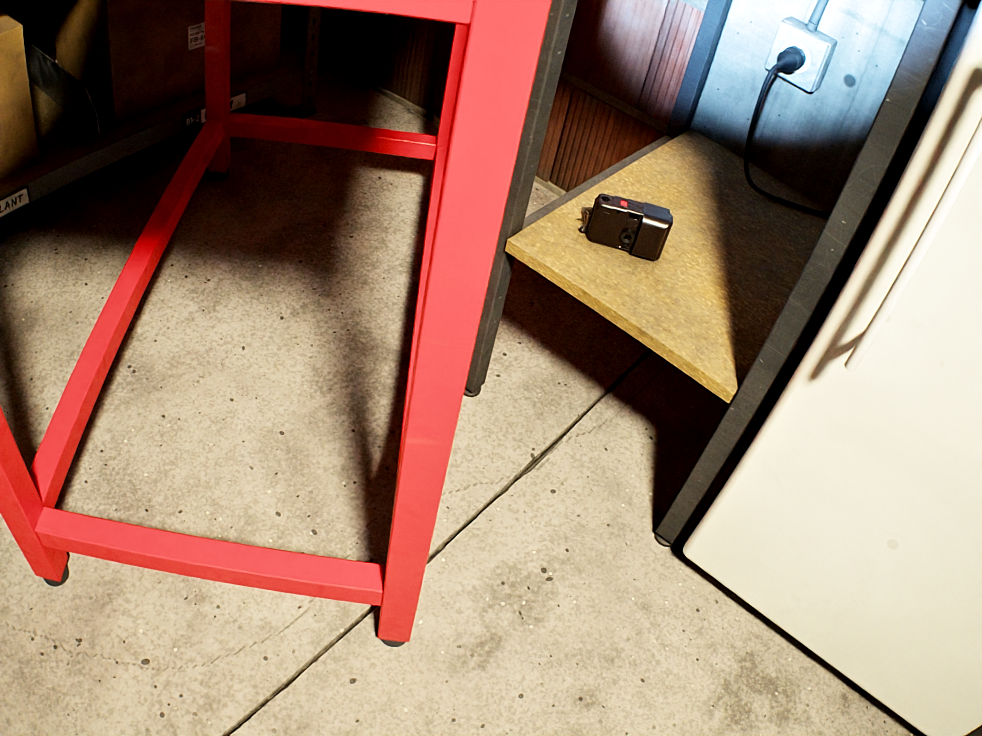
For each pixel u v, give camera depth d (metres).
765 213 1.134
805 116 1.152
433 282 0.502
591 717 0.875
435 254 0.486
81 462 0.988
